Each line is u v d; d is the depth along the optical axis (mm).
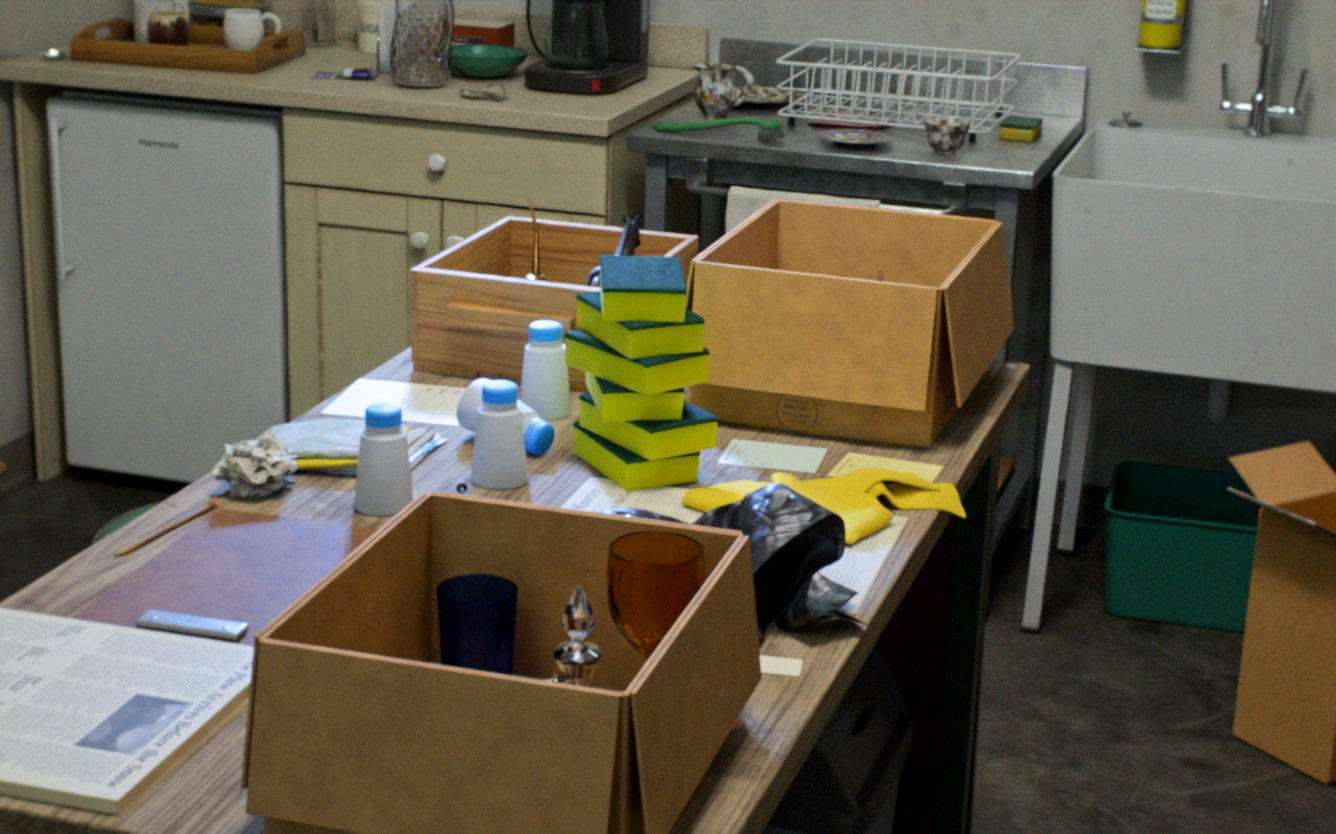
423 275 2759
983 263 2717
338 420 2556
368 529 2273
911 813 3245
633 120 4309
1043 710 3923
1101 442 4718
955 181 4018
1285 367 3931
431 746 1593
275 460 2342
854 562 2237
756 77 4681
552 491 2405
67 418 4793
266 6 4901
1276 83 4398
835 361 2561
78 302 4699
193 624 2016
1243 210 3859
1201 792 3649
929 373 2552
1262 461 3791
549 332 2611
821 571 2211
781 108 4490
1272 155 4306
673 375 2387
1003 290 2822
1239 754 3785
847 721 2814
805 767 2708
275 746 1625
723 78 4314
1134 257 3946
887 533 2316
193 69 4526
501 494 2391
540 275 2979
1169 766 3734
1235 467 3759
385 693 1600
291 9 4963
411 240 4352
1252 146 4313
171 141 4519
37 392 4787
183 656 1948
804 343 2569
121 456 4779
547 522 1903
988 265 2744
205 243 4563
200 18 4841
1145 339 3992
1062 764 3728
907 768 3217
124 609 2063
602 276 2398
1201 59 4428
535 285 2716
